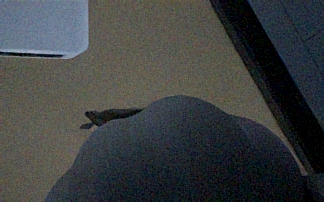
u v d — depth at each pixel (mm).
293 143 395
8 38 323
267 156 121
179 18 383
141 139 116
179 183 111
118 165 112
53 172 348
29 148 344
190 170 111
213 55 389
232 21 383
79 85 357
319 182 131
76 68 358
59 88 353
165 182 111
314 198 124
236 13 393
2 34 323
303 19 409
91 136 121
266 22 399
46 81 351
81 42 337
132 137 116
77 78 357
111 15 368
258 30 398
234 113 391
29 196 342
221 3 381
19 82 346
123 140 115
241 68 395
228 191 112
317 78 408
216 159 113
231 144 116
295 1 408
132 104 368
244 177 115
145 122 120
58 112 352
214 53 390
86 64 360
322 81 409
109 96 363
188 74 382
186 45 383
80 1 339
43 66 351
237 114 391
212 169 112
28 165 343
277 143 126
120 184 110
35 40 328
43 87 350
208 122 118
